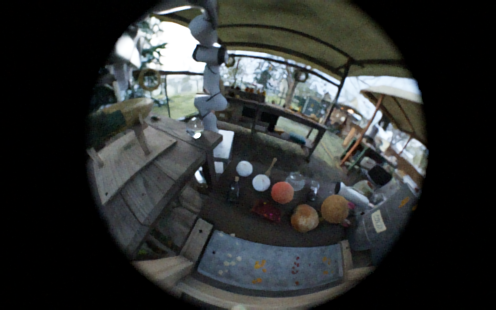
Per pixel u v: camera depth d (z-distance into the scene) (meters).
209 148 0.315
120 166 0.108
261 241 0.181
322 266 0.103
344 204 0.195
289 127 3.266
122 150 0.142
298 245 0.172
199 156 0.267
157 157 0.204
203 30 0.163
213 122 0.654
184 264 0.063
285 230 0.213
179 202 0.546
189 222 0.459
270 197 0.308
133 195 0.095
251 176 0.371
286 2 0.288
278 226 0.223
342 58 0.881
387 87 0.579
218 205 0.244
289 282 0.081
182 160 0.232
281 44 1.231
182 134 0.330
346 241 0.142
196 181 0.814
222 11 0.487
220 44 1.387
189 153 0.262
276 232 0.207
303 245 0.171
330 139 3.607
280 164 1.534
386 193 1.158
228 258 0.127
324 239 0.179
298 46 1.128
